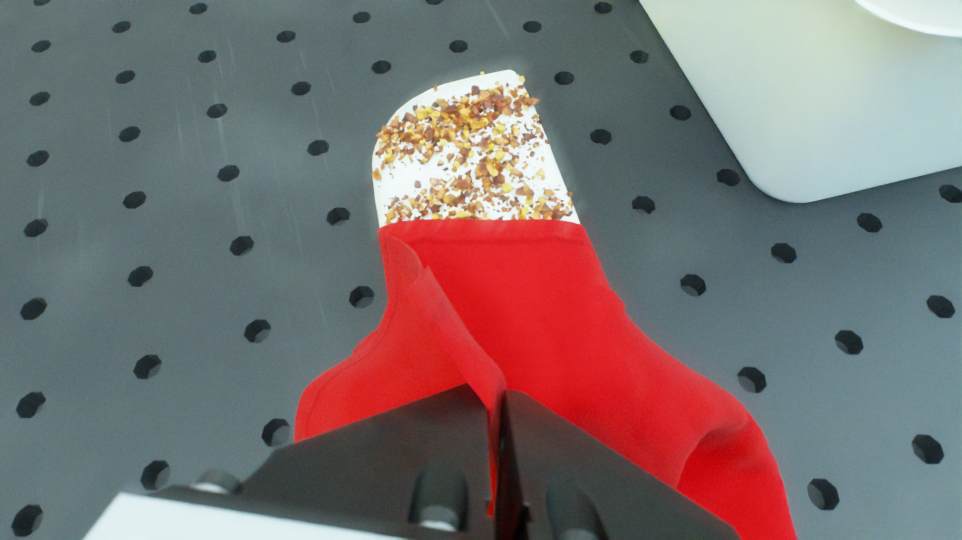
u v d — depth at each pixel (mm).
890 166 285
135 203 329
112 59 377
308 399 179
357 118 346
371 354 179
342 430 93
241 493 70
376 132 340
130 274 297
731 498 229
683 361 266
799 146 266
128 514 61
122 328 281
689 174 319
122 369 271
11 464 250
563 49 371
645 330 274
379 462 84
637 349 176
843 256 291
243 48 379
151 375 281
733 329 273
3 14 403
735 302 280
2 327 283
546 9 391
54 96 361
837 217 302
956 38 200
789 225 301
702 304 280
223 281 293
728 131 317
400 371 161
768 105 274
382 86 358
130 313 285
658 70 359
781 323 274
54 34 391
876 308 276
